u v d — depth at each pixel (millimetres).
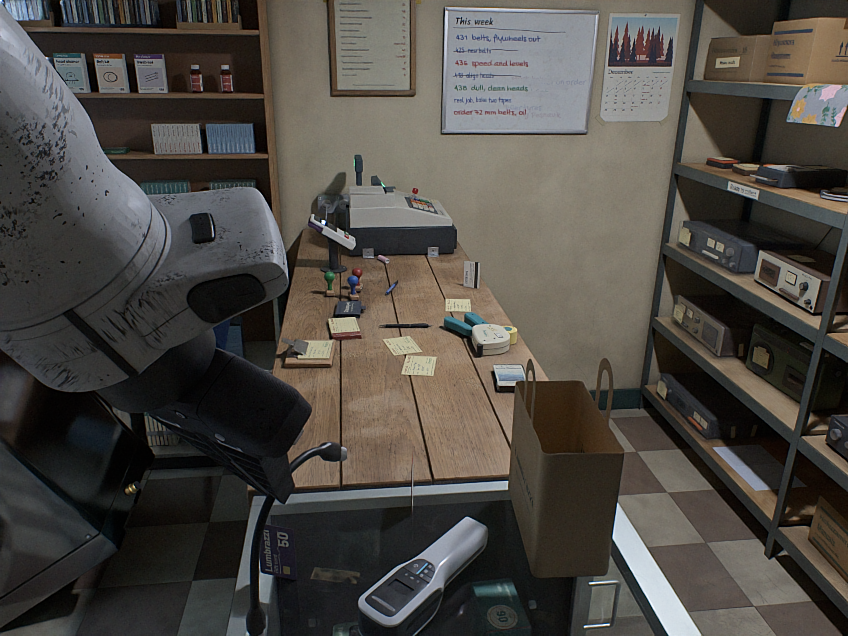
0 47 212
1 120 212
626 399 3292
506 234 2926
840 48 2099
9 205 222
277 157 2696
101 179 256
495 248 2943
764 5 2701
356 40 2567
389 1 2531
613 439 894
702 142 2878
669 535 2427
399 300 1976
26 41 227
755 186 2325
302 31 2539
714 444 2751
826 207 1987
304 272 2228
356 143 2712
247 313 2910
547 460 846
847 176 2413
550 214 2916
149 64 2425
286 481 447
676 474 2789
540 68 2679
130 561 2275
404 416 1330
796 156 2680
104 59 2402
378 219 2383
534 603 1208
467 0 2567
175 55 2509
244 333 2942
